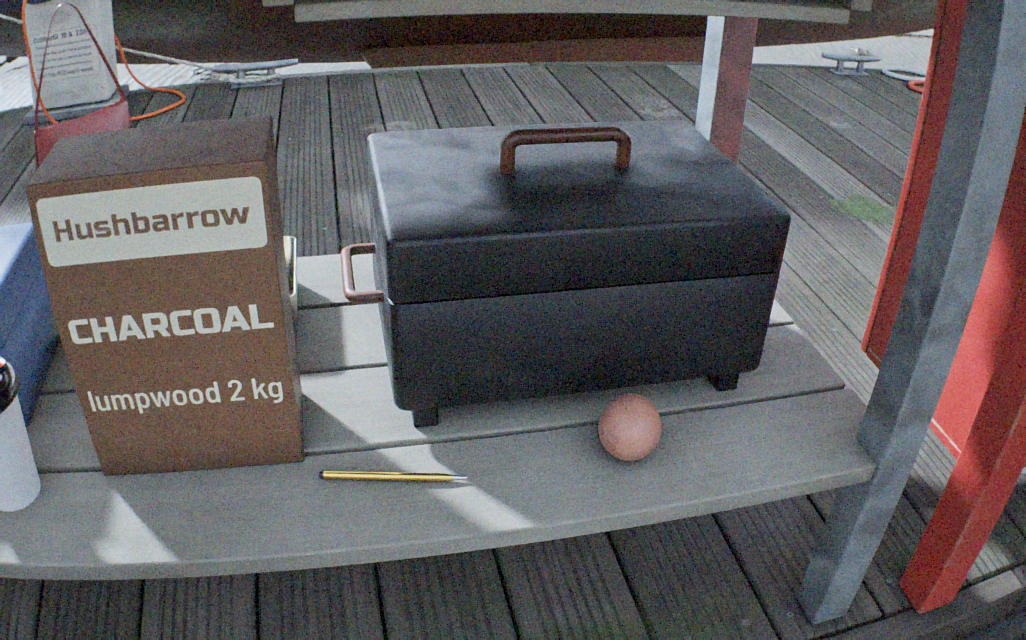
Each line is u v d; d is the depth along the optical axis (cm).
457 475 75.4
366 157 208.7
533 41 385.9
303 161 205.9
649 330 80.1
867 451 80.0
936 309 68.4
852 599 90.7
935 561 88.7
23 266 79.6
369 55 377.2
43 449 74.7
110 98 243.3
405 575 97.6
